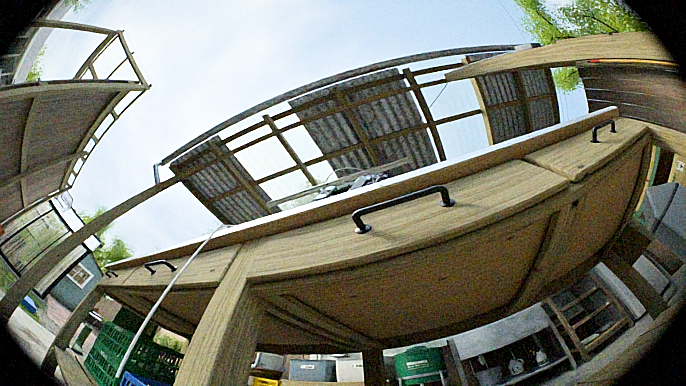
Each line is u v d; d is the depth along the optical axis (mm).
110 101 1043
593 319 492
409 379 769
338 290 280
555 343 565
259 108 1390
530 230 227
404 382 764
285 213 375
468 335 970
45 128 524
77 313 236
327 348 565
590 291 629
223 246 404
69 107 636
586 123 238
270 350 597
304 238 312
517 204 192
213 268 310
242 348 159
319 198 708
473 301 340
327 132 1646
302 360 1222
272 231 377
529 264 279
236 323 185
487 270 272
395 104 1507
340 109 1355
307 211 353
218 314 194
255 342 183
